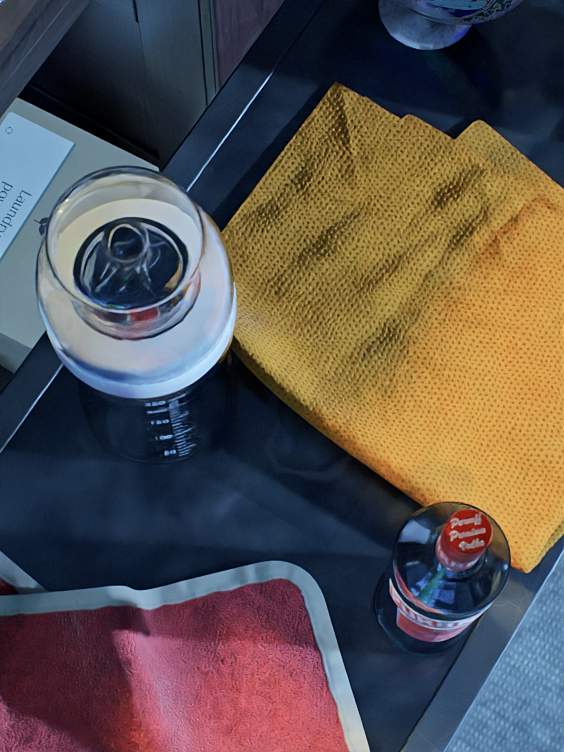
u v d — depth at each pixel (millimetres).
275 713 628
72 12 642
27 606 630
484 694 1335
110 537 650
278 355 658
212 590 642
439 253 684
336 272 681
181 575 646
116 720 612
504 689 1336
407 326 674
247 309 670
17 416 665
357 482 658
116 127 1189
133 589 644
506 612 643
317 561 648
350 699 630
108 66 1093
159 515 653
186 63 1005
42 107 1231
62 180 1112
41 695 621
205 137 704
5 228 1101
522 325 675
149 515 653
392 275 681
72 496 655
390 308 676
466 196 692
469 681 634
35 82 1203
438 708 631
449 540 494
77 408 667
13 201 1107
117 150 1120
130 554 648
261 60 715
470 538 494
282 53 717
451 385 666
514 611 643
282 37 719
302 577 644
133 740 610
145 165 1117
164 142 1148
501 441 660
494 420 662
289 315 674
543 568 648
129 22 1010
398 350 671
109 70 1099
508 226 688
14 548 649
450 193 693
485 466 655
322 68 715
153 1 953
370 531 652
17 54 617
